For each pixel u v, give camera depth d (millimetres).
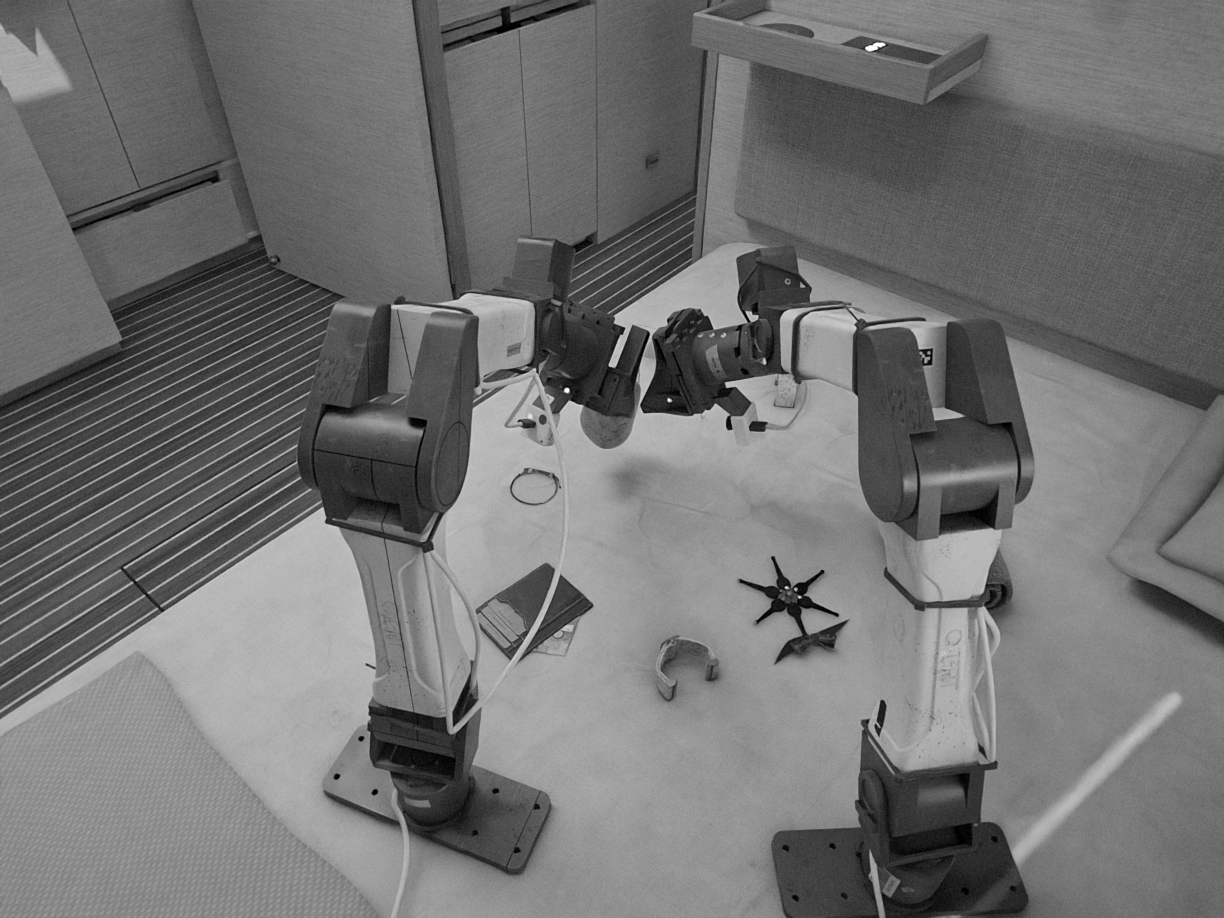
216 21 2154
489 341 632
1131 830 735
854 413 1158
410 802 700
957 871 699
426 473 503
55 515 1884
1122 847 724
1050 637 884
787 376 1150
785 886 691
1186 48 1000
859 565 958
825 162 1341
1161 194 1060
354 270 2436
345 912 679
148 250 2454
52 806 745
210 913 680
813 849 713
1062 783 766
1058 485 1054
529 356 711
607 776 773
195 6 2166
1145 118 1063
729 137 1481
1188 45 997
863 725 652
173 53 2272
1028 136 1126
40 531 1848
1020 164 1151
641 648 874
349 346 525
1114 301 1163
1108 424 1141
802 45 1119
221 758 777
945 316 1339
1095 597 923
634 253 2750
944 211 1255
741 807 752
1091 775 772
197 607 917
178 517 1879
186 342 2381
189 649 876
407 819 723
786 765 781
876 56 1063
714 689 839
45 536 1838
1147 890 698
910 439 530
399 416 519
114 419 2131
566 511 705
